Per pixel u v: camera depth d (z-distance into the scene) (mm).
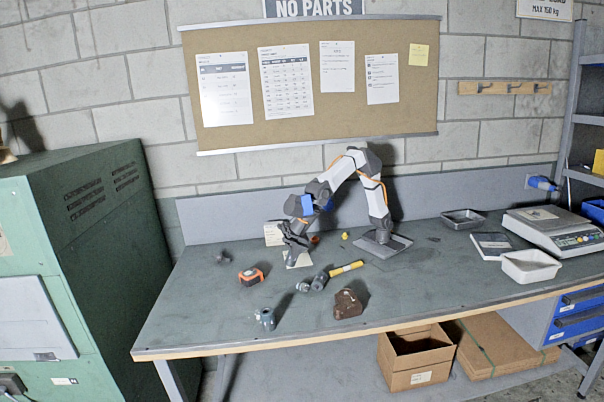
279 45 1177
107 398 855
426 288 985
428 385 1367
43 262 674
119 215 1016
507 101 1385
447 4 1200
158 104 1211
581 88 1392
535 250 1034
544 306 1029
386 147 1396
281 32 1160
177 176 1326
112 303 899
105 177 946
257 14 1139
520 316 1159
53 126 1178
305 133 1314
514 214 1272
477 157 1470
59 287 703
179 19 1109
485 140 1443
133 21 1086
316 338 844
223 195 1363
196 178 1340
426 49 1244
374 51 1226
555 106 1423
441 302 910
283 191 1390
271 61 1194
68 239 730
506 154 1484
